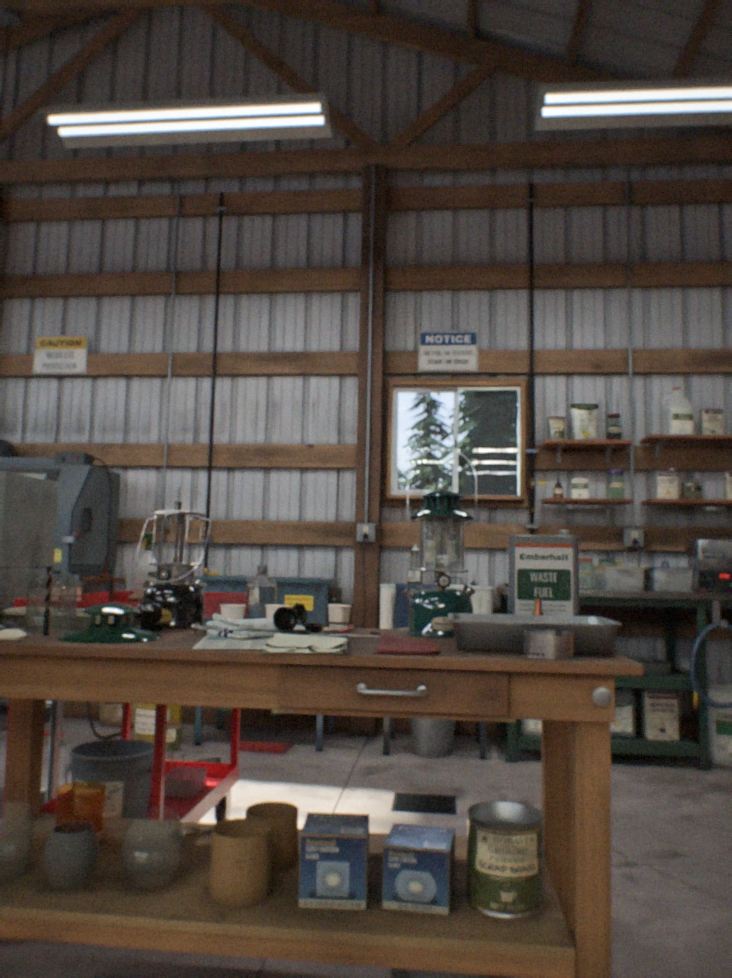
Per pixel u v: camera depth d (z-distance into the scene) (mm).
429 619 1791
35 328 4980
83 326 4947
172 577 1894
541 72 4679
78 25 5182
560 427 4350
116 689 1466
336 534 4601
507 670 1358
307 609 4036
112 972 1782
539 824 1497
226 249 4903
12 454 4754
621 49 4511
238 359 4778
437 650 1414
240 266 4901
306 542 4615
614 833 2806
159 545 4748
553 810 1813
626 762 3852
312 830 1508
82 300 4967
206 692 1448
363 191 4662
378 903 1505
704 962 1880
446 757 3890
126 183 5022
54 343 4912
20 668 1490
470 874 1508
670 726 3835
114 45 5149
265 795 3187
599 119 3205
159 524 4719
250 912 1454
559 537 1853
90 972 1779
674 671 4019
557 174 4733
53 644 1462
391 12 4893
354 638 1717
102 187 5037
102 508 4491
